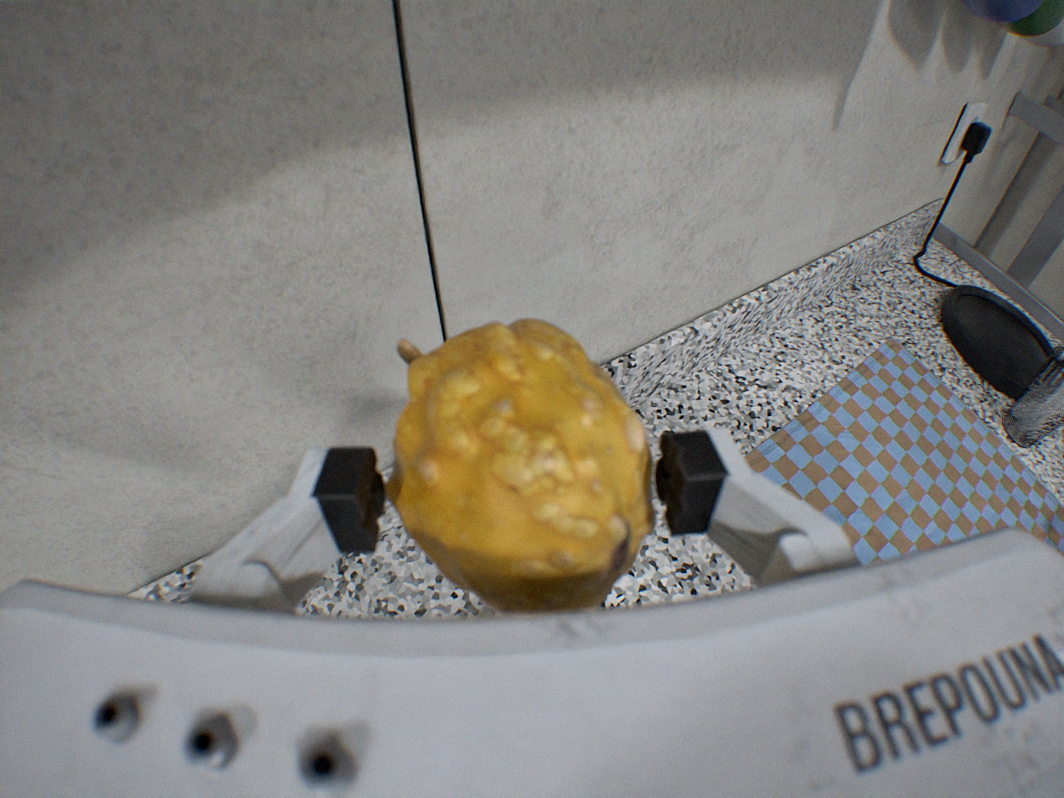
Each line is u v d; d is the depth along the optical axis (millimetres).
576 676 52
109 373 150
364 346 220
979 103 411
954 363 434
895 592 56
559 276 261
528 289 255
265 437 222
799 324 462
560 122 191
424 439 100
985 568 57
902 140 375
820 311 477
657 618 58
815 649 51
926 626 51
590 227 247
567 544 86
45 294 117
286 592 84
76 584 202
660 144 229
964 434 373
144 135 109
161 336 156
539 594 87
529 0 144
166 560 235
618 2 160
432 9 131
